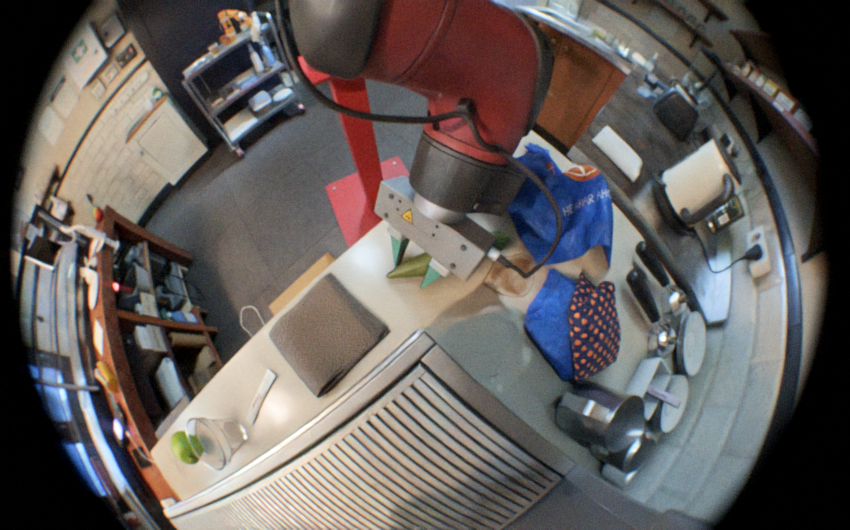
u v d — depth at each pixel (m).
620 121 0.457
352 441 0.159
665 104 0.455
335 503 0.130
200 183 1.424
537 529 0.089
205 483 0.153
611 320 0.248
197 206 1.345
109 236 0.433
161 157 1.052
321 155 1.483
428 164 0.186
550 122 1.418
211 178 1.438
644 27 0.585
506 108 0.139
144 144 0.840
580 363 0.240
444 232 0.228
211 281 1.151
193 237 1.253
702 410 0.143
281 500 0.119
